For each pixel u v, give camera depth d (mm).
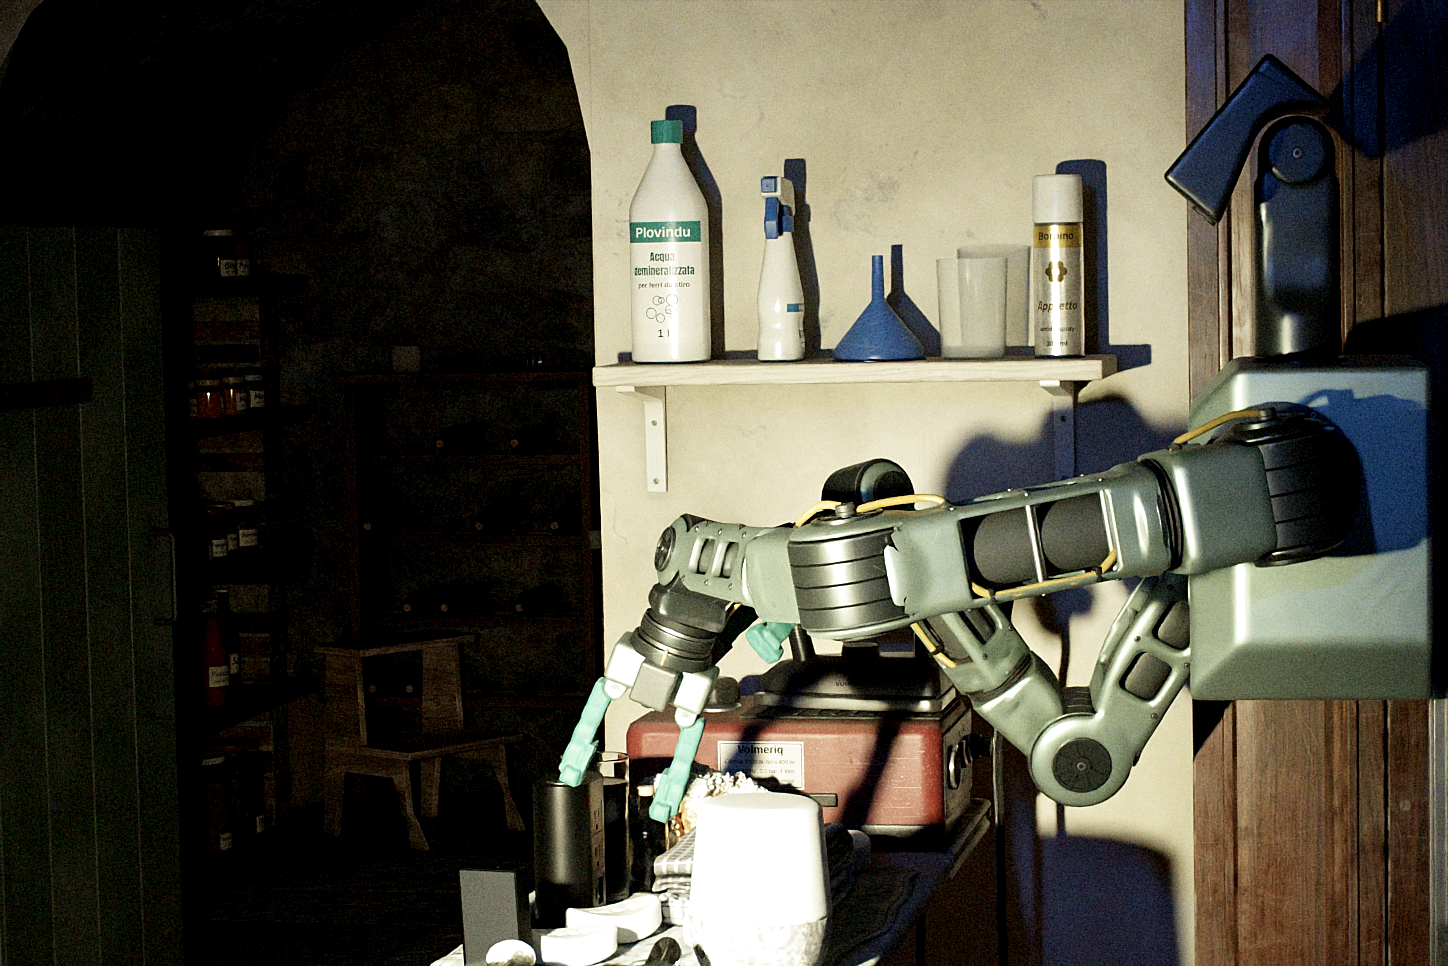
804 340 3607
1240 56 3016
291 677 8634
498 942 2713
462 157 8879
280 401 9035
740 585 2493
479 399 8921
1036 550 2386
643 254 3594
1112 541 2394
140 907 4970
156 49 7843
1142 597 2973
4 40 4421
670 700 2695
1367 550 2521
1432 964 2704
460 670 8988
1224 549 2392
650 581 3754
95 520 4837
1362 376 2512
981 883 3701
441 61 8871
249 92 8679
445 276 8918
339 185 8958
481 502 8943
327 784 8363
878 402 3686
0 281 4576
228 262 8201
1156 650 2916
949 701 3424
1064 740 2943
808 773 3337
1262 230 2641
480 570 8958
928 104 3650
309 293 8998
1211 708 3067
